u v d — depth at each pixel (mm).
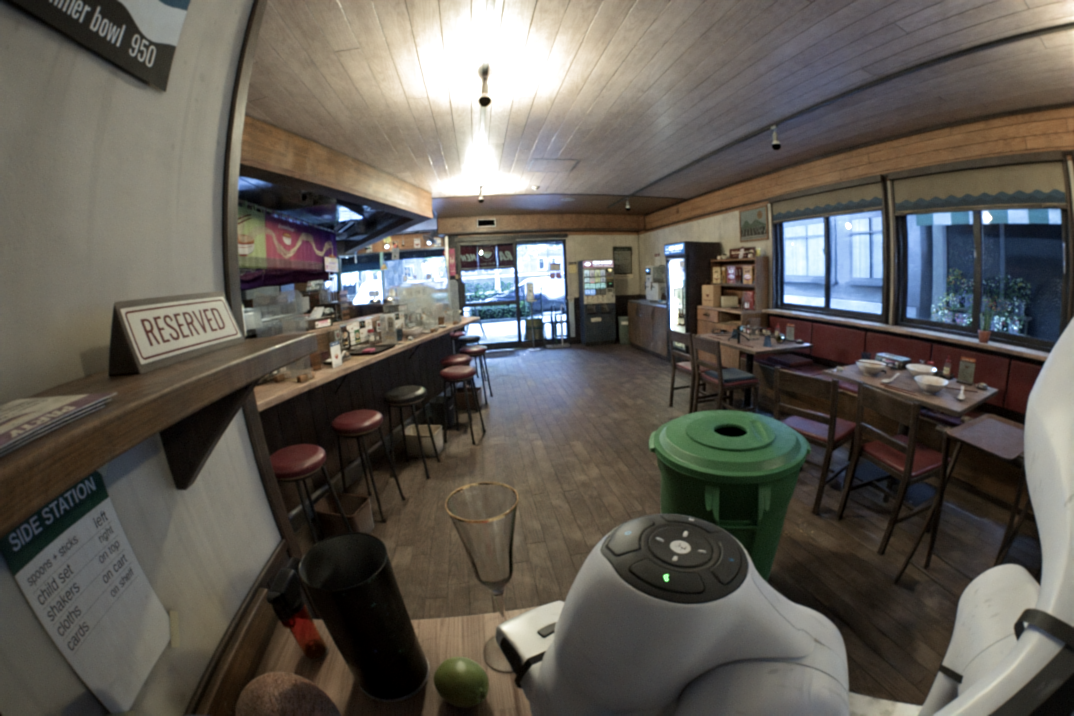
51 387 127
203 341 266
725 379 3055
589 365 5884
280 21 970
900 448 1383
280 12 917
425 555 1733
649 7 1291
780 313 3853
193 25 241
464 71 1783
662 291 6427
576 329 7770
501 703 337
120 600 145
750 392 3580
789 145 2970
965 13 732
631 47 1637
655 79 1987
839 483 2123
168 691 147
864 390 1618
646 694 142
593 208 6566
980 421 1033
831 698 110
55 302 134
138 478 228
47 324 124
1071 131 859
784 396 3502
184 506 295
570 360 6288
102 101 143
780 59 1598
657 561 157
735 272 4542
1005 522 1244
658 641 136
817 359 3540
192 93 291
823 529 1717
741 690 125
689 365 3706
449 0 1161
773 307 4144
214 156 376
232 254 445
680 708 140
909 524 1556
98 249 187
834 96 1898
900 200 2382
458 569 1647
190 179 331
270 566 442
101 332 198
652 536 175
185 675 184
